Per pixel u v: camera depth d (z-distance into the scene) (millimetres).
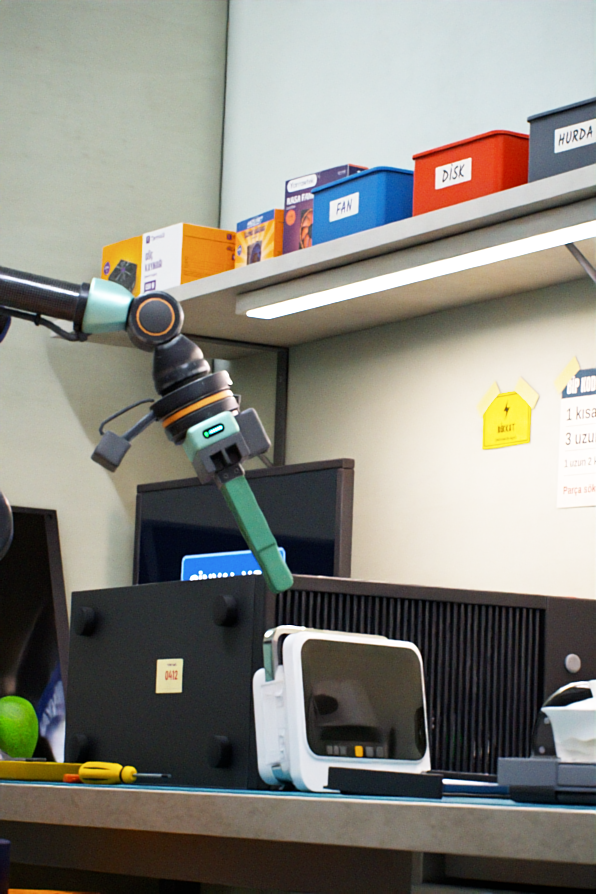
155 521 3310
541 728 2026
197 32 3565
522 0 3002
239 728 2279
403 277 2743
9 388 3373
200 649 2355
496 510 2951
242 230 3210
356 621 2329
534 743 2028
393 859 1884
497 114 3023
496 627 2385
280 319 3172
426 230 2641
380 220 2768
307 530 3039
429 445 3079
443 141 3114
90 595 2561
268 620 2262
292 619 2280
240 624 2295
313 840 1880
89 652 2551
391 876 1884
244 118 3533
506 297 2974
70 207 3441
